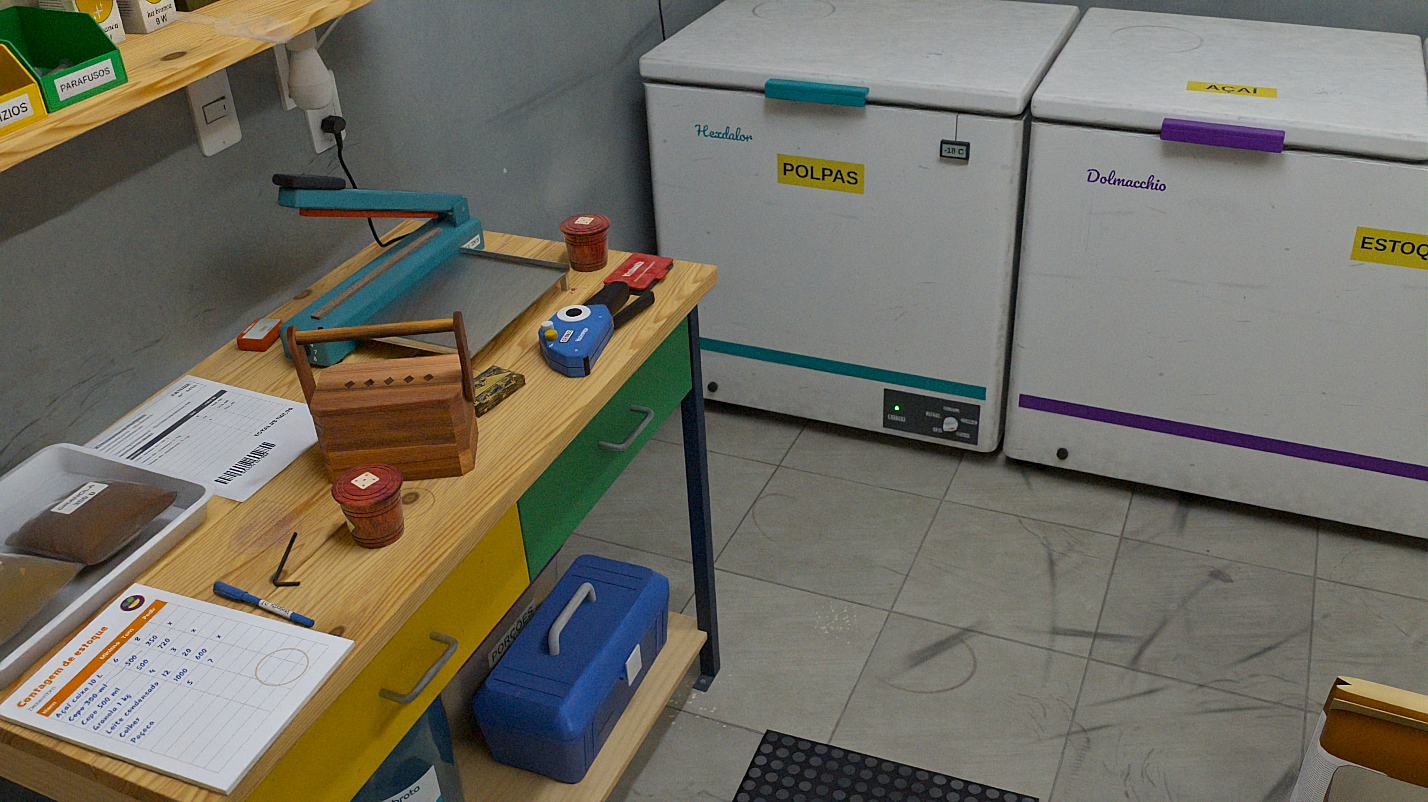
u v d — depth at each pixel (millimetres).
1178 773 2204
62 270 1590
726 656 2508
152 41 1508
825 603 2626
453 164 2340
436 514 1498
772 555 2765
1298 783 1874
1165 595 2593
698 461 2181
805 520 2862
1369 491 2610
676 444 3144
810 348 2998
